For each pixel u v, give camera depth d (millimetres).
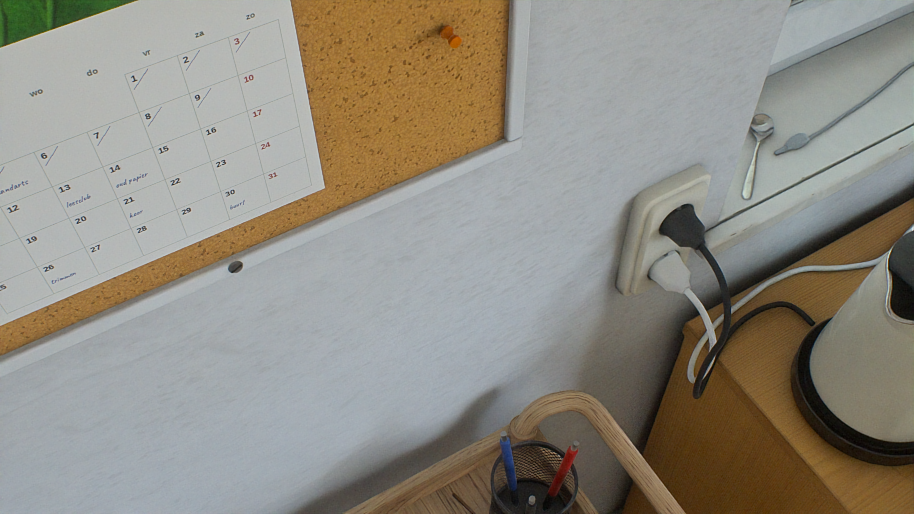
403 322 772
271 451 811
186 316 620
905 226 1140
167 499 777
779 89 1084
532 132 677
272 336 688
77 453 665
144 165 493
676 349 1165
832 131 1041
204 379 682
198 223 545
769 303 1052
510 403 1011
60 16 407
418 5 516
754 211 968
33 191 466
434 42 544
